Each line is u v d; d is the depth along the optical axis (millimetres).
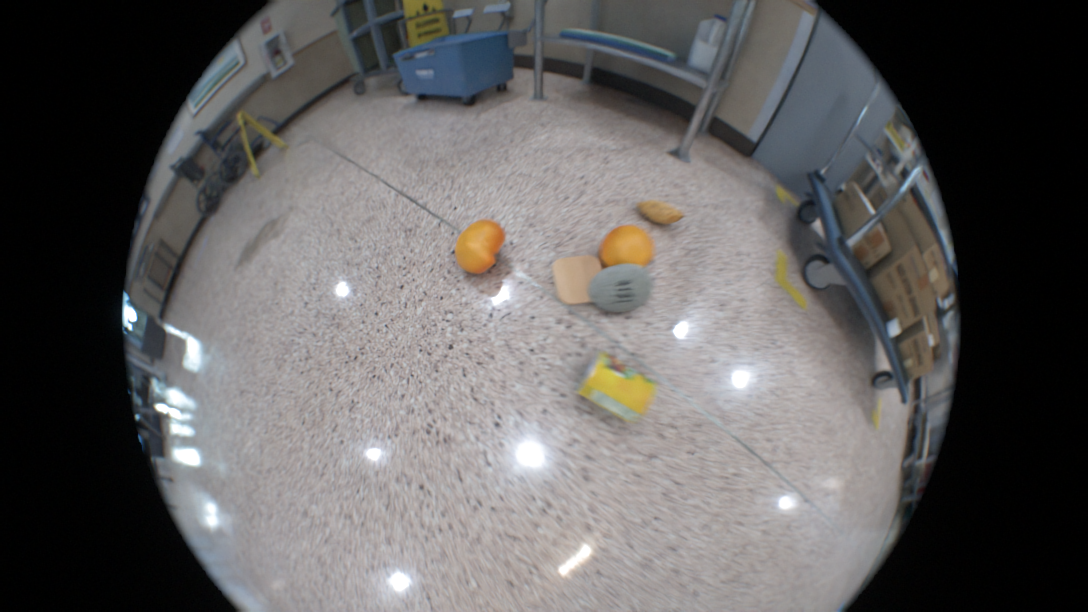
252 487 256
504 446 370
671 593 248
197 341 383
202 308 447
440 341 431
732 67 429
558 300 462
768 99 449
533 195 562
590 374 342
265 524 221
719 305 466
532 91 850
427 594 248
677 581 259
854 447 297
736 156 740
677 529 308
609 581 274
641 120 765
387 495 325
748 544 268
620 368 348
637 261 416
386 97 979
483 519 323
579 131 693
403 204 560
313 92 1337
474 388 403
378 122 806
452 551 295
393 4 531
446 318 447
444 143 668
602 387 338
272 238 554
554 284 474
